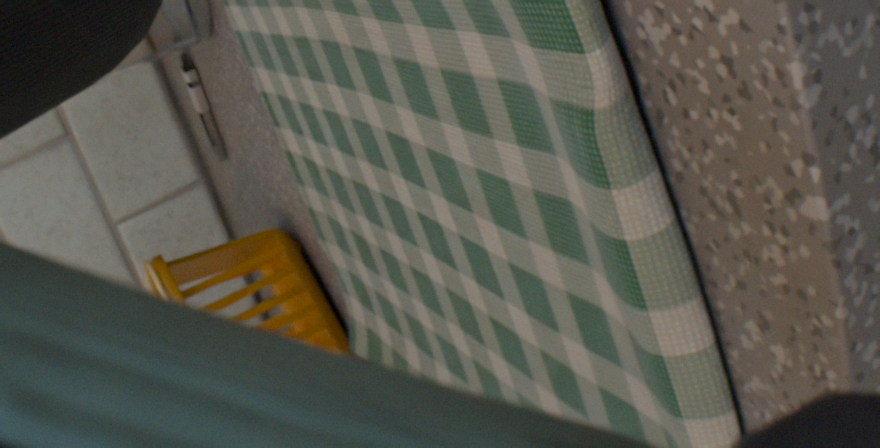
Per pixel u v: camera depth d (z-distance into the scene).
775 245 0.167
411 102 0.295
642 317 0.200
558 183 0.228
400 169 0.330
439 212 0.311
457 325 0.340
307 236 0.537
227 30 0.507
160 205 0.766
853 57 0.150
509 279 0.279
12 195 0.733
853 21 0.149
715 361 0.194
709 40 0.164
